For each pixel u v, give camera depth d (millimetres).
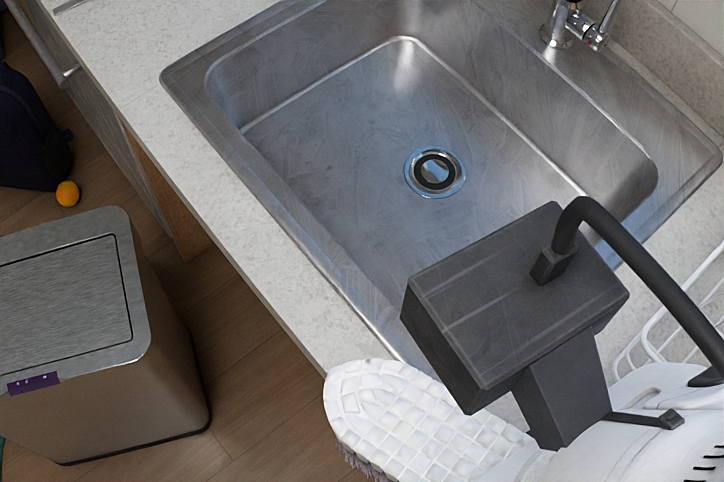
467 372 221
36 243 1091
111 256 1086
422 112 1069
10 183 1753
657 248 809
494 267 237
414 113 1068
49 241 1094
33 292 1052
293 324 753
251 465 1504
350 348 743
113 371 1021
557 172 1029
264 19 946
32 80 1971
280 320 771
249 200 819
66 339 1020
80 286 1061
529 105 1009
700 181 850
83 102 1565
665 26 860
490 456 362
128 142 1273
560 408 229
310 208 988
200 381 1542
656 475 179
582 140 958
